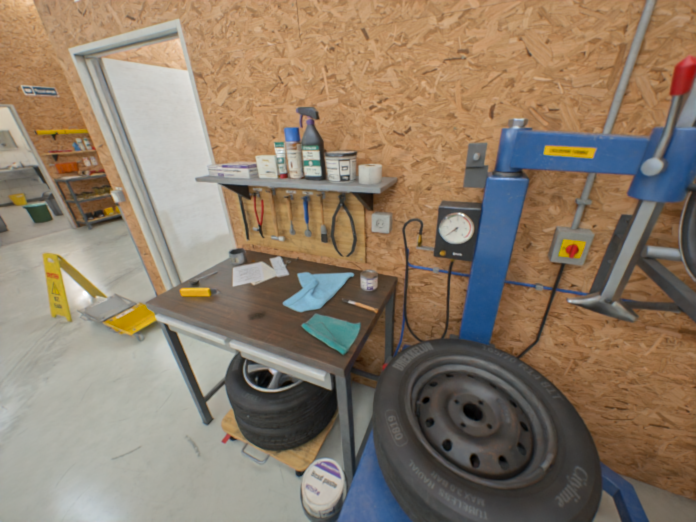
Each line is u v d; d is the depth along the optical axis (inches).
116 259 148.40
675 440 44.92
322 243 56.65
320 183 42.66
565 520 21.30
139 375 76.90
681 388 41.29
